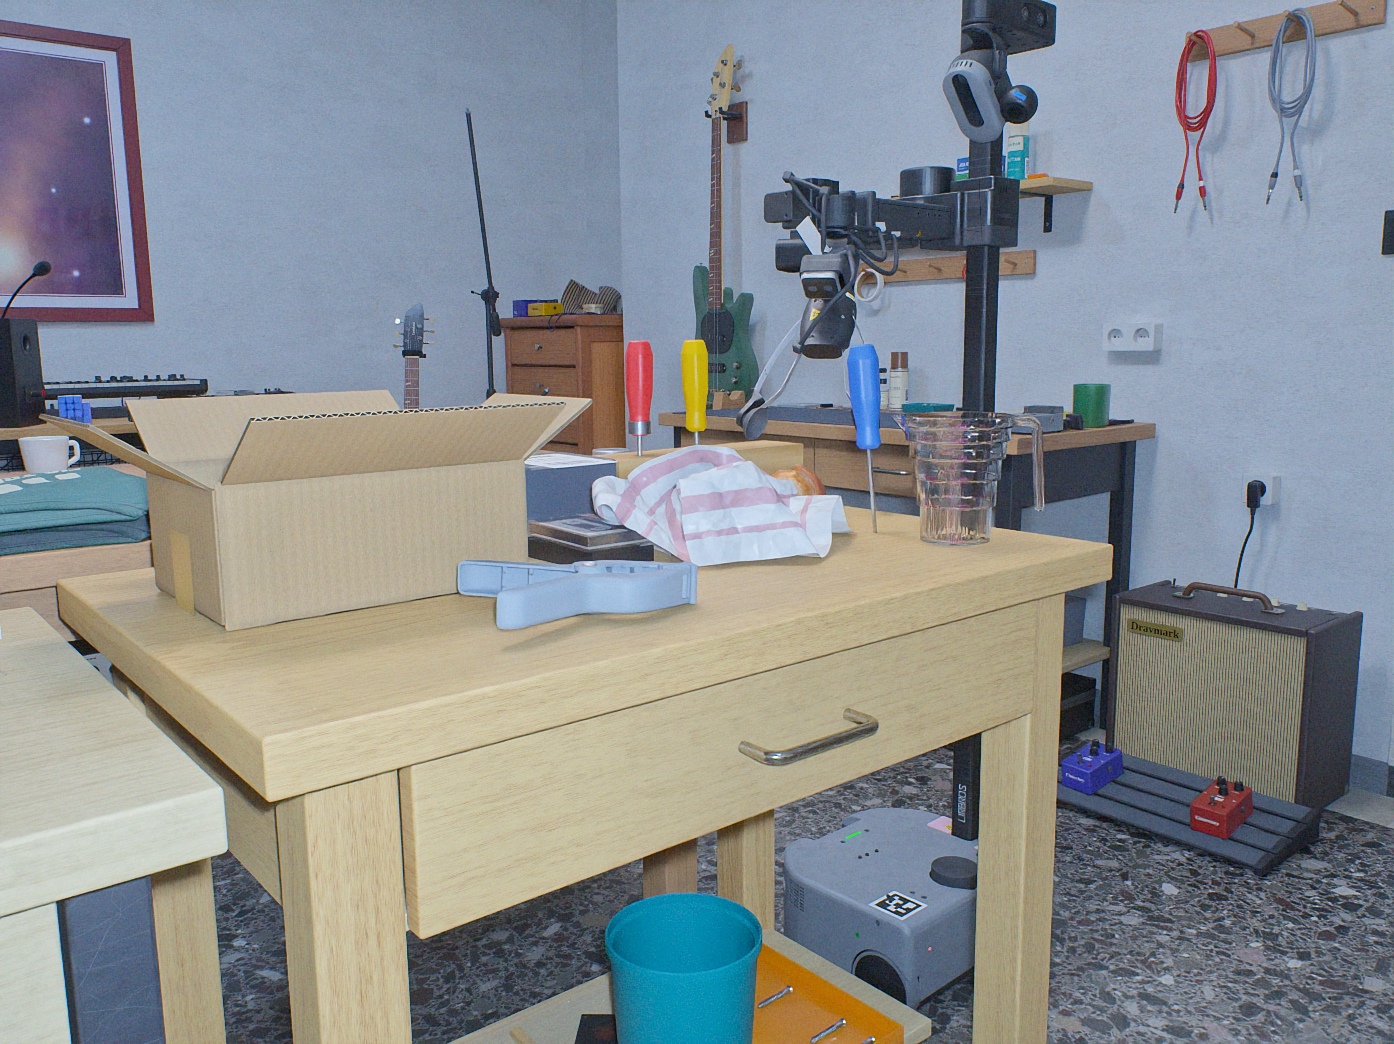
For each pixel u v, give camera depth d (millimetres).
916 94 3082
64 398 3011
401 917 664
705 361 1284
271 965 1754
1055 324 2829
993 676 1006
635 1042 1036
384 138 4195
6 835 507
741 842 1420
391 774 650
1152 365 2643
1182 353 2584
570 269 4773
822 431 2714
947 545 1073
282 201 3986
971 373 1690
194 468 918
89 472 1262
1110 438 2515
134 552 1022
